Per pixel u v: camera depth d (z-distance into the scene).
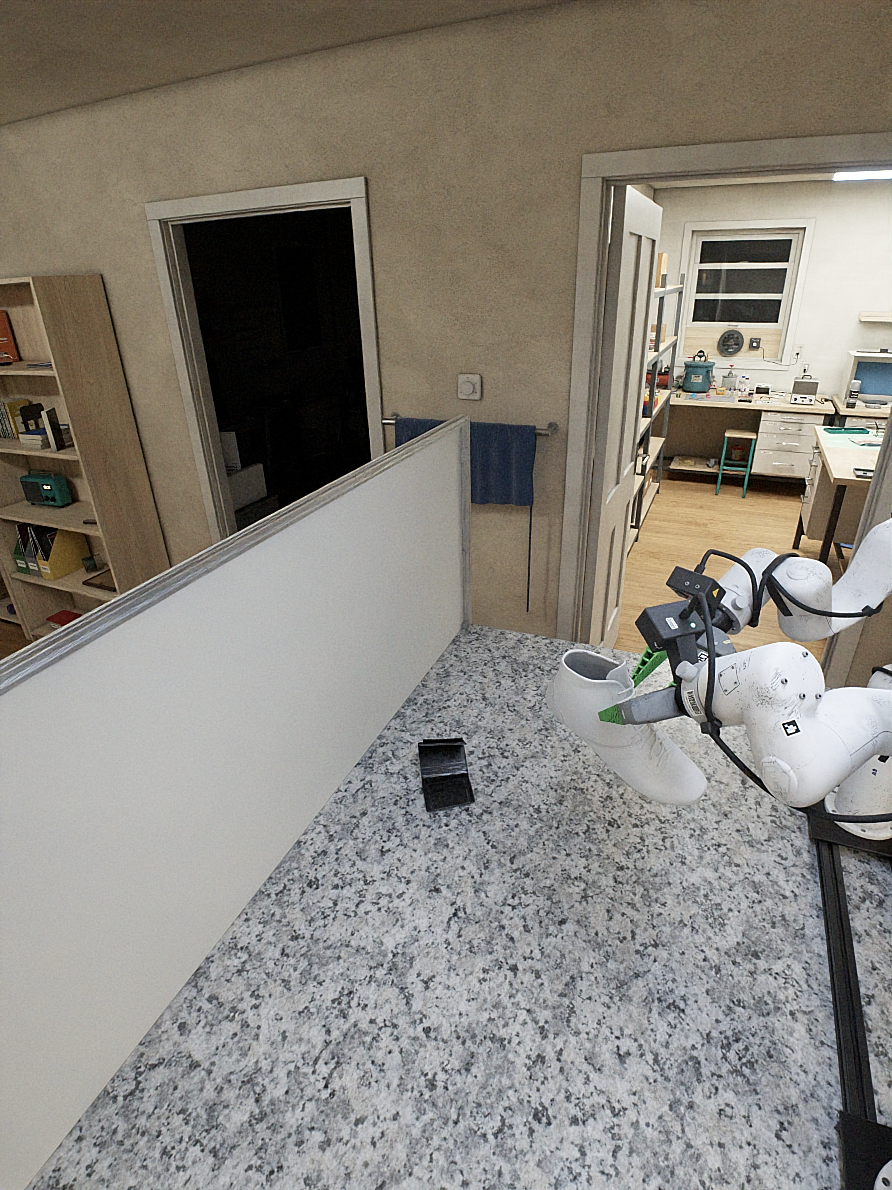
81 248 2.582
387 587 1.364
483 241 1.933
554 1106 0.775
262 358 6.077
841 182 4.736
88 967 0.752
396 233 2.030
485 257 1.951
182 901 0.897
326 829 1.194
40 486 3.127
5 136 2.494
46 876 0.680
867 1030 0.836
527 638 1.801
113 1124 0.764
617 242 1.875
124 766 0.763
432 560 1.576
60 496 3.132
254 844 1.045
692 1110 0.763
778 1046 0.825
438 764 1.311
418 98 1.829
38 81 1.988
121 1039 0.820
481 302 2.016
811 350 5.305
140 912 0.822
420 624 1.567
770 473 5.247
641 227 2.119
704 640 0.911
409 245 2.030
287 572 1.017
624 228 1.860
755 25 1.456
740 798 1.231
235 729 0.954
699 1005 0.880
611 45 1.589
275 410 4.908
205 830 0.923
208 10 1.550
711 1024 0.855
